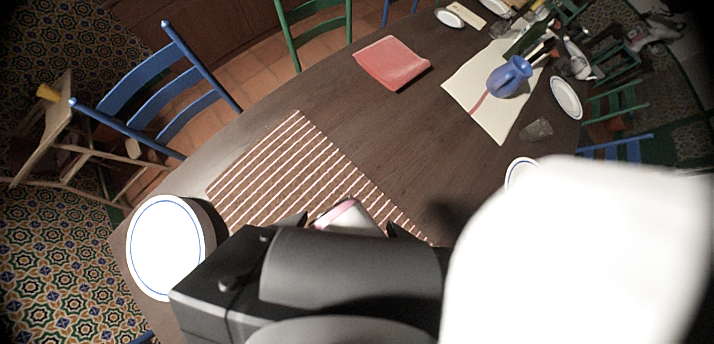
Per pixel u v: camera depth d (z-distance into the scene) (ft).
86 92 2.856
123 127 1.369
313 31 2.444
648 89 4.476
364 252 0.192
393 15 5.719
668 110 3.272
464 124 1.719
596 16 5.354
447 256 0.269
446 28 2.161
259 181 1.415
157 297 0.929
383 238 0.227
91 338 1.304
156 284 0.963
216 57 4.235
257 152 1.476
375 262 0.182
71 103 0.871
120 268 1.092
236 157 1.466
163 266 1.034
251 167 1.440
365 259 0.184
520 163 1.594
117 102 1.230
